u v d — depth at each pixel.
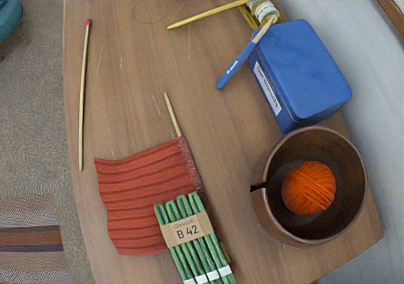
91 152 0.411
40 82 1.385
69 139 0.421
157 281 0.311
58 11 1.656
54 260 0.921
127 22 0.544
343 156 0.345
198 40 0.518
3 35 1.295
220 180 0.389
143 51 0.507
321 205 0.289
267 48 0.415
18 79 1.397
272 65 0.399
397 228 0.304
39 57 1.471
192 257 0.318
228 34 0.525
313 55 0.410
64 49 0.513
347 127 0.449
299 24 0.442
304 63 0.402
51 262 0.914
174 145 0.412
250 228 0.350
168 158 0.393
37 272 0.877
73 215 1.043
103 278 0.310
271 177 0.375
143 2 0.572
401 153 0.308
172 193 0.373
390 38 0.304
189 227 0.326
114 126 0.433
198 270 0.299
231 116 0.441
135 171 0.388
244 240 0.342
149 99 0.457
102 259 0.326
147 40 0.519
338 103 0.367
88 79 0.478
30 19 1.635
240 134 0.425
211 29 0.531
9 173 1.122
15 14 1.327
